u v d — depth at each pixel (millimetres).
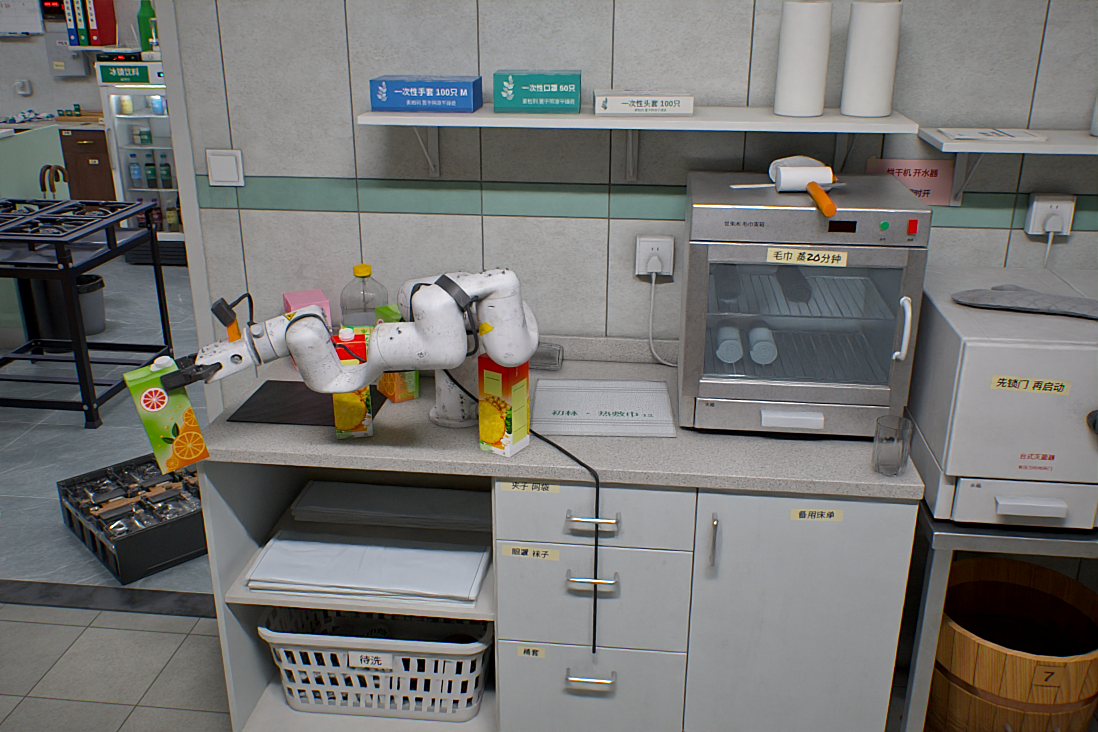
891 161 2241
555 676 2136
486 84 2286
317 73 2321
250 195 2444
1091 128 2088
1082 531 1909
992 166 2222
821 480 1890
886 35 2000
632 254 2387
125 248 4309
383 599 2174
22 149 4914
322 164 2396
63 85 6631
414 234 2431
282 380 2355
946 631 2198
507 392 1929
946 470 1865
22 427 4148
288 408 2196
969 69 2158
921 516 1996
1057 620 2371
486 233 2410
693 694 2111
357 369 1859
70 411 4300
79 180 6508
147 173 6330
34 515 3471
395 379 2206
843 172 2200
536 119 2043
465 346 1748
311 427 2109
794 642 2038
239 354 1841
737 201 1917
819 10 1987
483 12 2232
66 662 2728
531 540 2025
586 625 2081
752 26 2180
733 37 2190
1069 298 1924
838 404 2003
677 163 2299
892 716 2528
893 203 1900
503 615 2096
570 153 2319
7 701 2581
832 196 1960
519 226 2394
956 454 1849
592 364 2451
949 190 2248
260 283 2523
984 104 2179
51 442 4014
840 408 2004
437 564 2247
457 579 2189
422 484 2662
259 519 2383
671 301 2416
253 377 2619
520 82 2097
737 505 1944
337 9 2266
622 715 2152
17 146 4875
